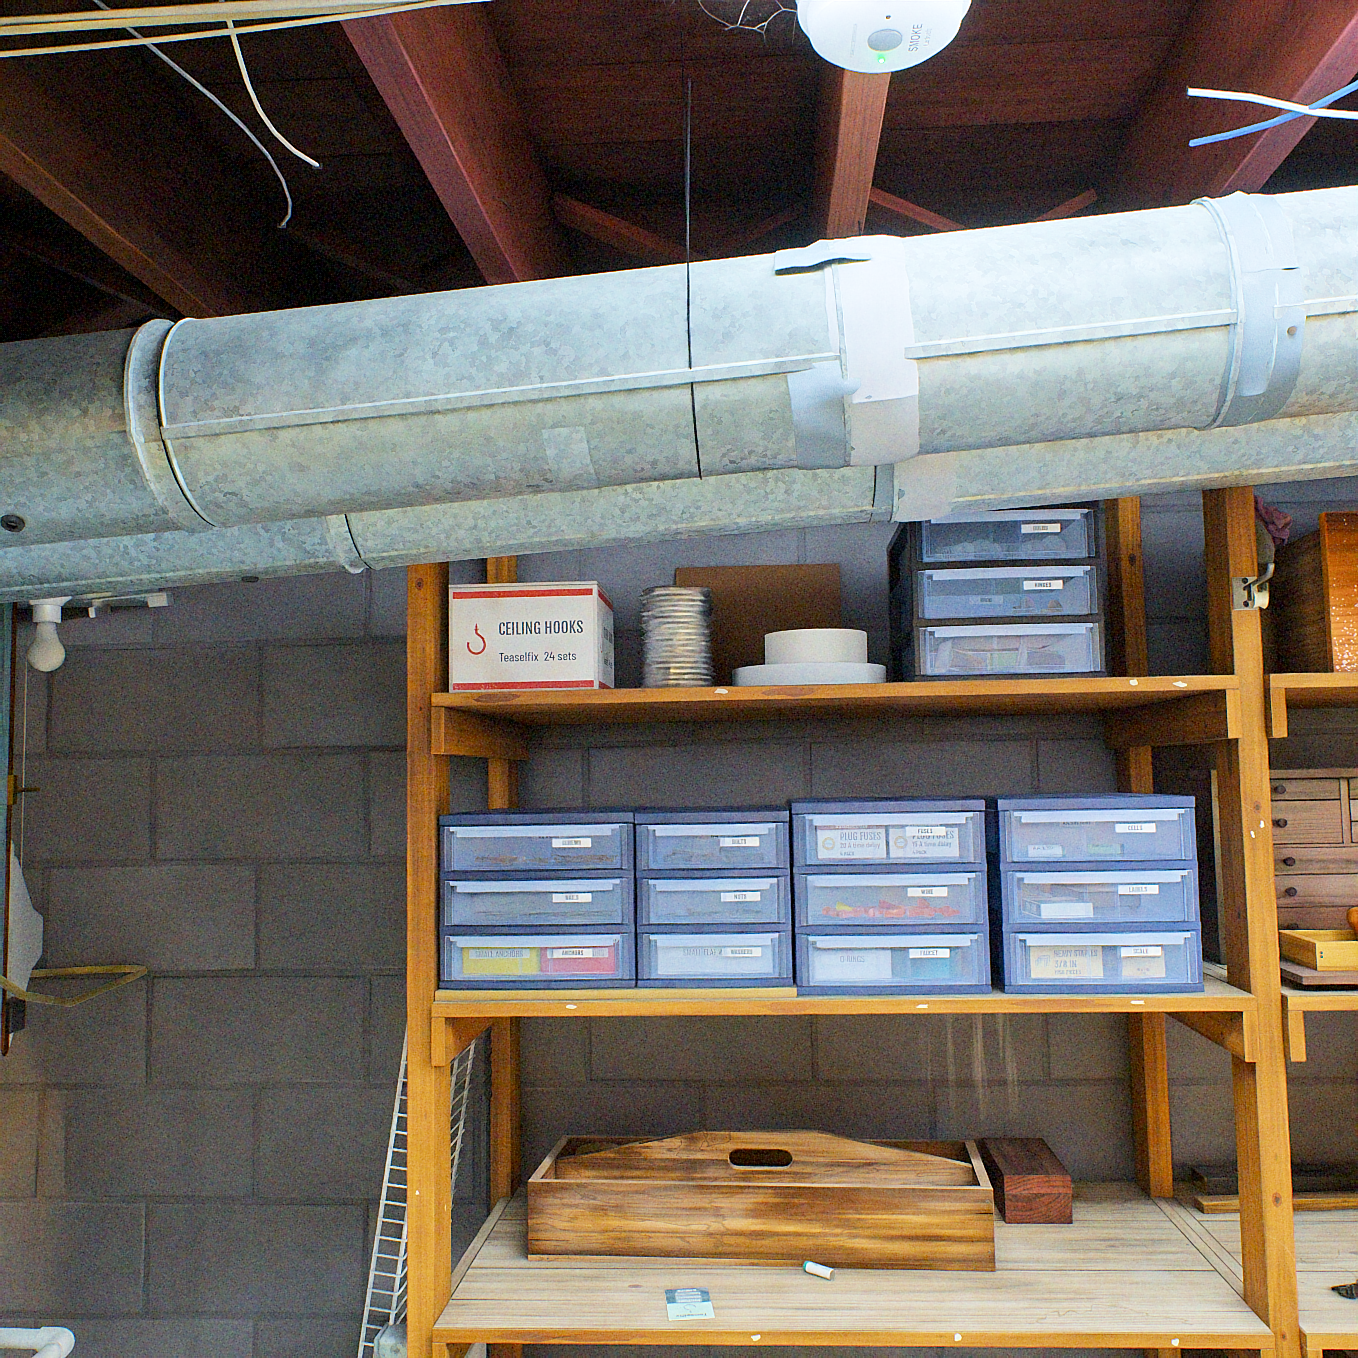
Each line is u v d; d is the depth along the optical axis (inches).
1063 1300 67.49
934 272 39.20
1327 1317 64.81
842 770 90.94
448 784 71.64
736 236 71.18
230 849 93.12
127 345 41.87
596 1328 65.13
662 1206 73.76
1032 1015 88.84
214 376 40.83
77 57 51.70
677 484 53.00
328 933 92.17
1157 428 41.61
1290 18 45.24
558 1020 90.72
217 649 94.41
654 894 69.15
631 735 92.09
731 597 91.68
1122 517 87.36
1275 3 46.50
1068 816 66.21
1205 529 70.34
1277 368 38.93
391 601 93.89
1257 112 48.39
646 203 73.14
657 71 59.53
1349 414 51.49
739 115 63.61
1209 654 72.70
